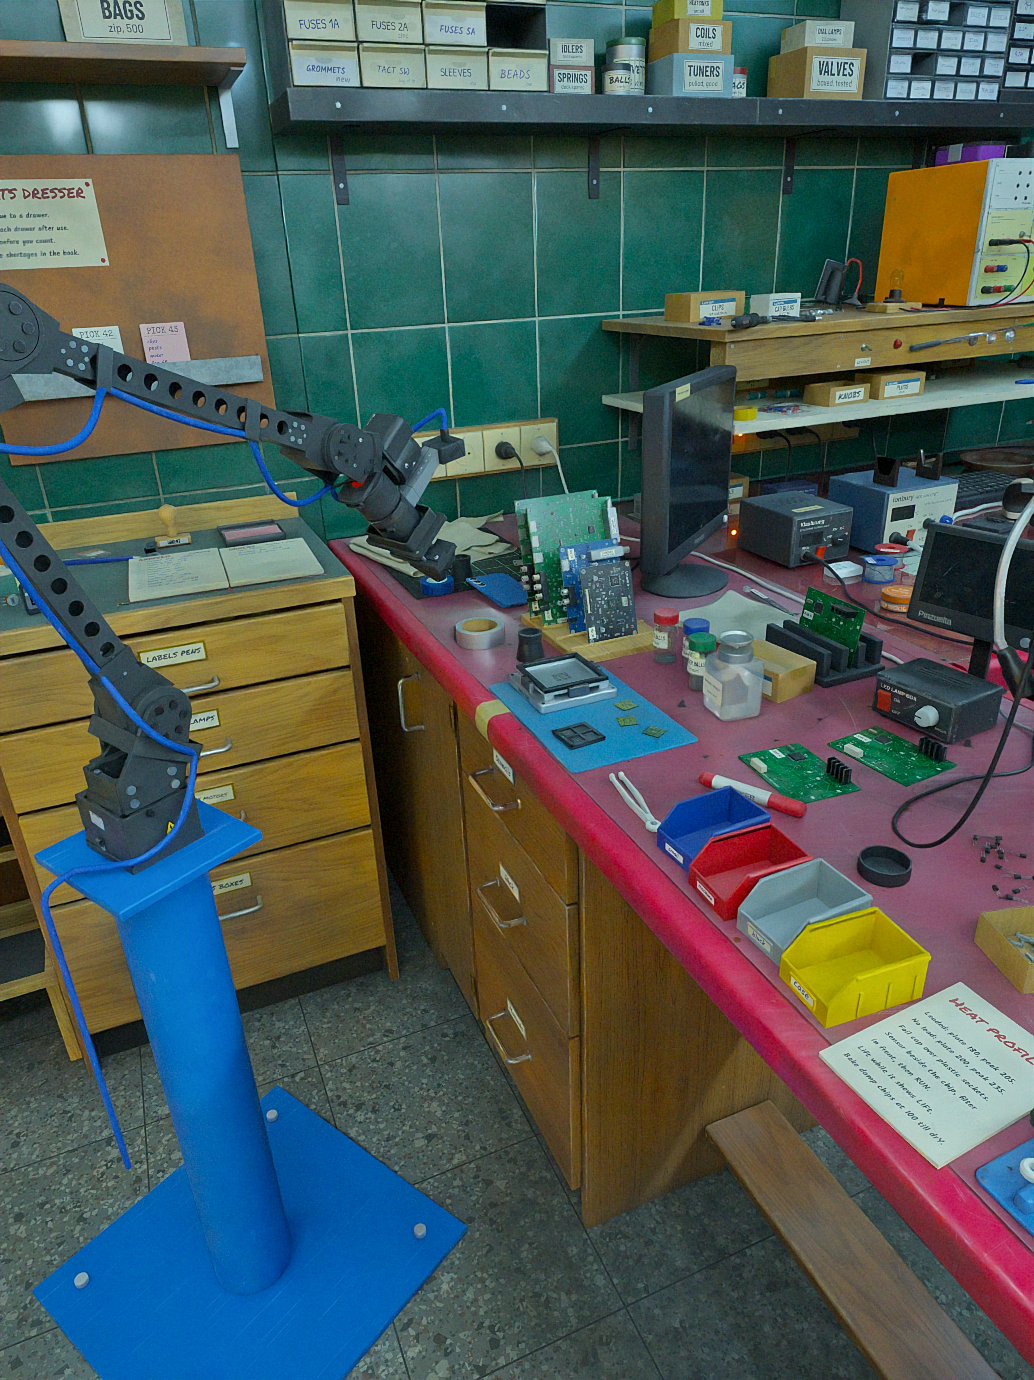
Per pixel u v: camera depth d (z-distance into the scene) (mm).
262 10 1519
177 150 1550
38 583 838
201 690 1409
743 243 2016
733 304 1802
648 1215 1374
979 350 1820
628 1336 1222
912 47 1829
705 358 2087
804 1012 674
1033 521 1756
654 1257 1316
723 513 1625
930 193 1822
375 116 1495
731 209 1975
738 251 2018
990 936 712
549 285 1882
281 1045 1707
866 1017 667
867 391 1760
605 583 1292
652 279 1965
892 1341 1089
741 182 1960
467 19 1500
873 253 2155
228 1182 1182
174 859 984
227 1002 1100
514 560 1648
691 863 809
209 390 928
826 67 1788
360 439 1080
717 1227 1353
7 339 747
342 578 1471
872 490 1623
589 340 1961
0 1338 1253
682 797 947
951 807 910
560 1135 1322
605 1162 1312
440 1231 1352
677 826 871
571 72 1631
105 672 902
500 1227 1367
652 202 1901
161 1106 1592
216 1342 1224
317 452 1055
